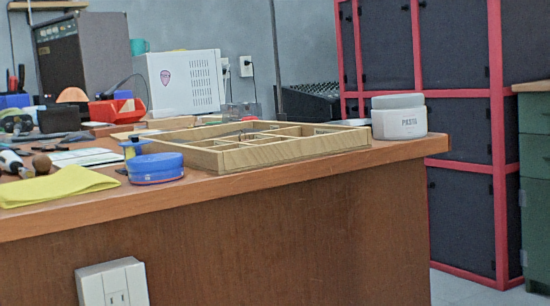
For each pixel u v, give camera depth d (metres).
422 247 0.950
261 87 3.465
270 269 0.807
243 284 0.788
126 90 2.343
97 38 2.358
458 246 2.273
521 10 2.039
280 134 0.978
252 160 0.755
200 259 0.753
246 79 3.411
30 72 2.824
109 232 0.691
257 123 1.135
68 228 0.638
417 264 0.947
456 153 2.210
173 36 3.167
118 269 0.654
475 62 2.068
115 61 2.418
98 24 2.358
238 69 3.370
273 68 3.495
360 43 2.605
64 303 0.671
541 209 1.959
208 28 3.265
